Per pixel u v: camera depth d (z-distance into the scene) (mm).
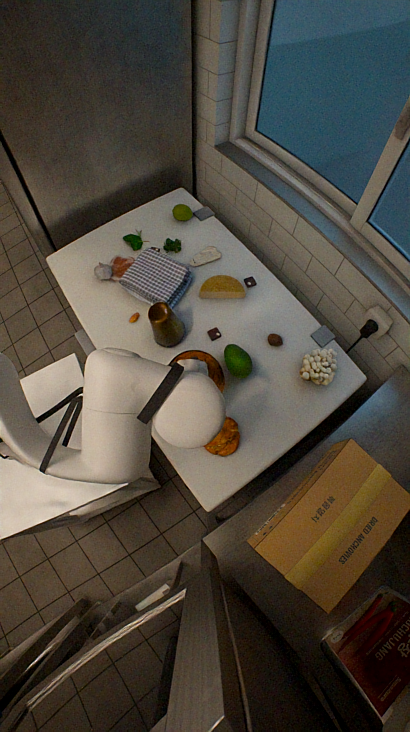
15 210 2316
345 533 644
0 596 1277
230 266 1061
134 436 315
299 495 706
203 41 790
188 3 697
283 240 1131
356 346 1115
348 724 568
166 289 945
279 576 704
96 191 1075
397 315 868
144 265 968
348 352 1175
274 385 906
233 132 1075
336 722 677
